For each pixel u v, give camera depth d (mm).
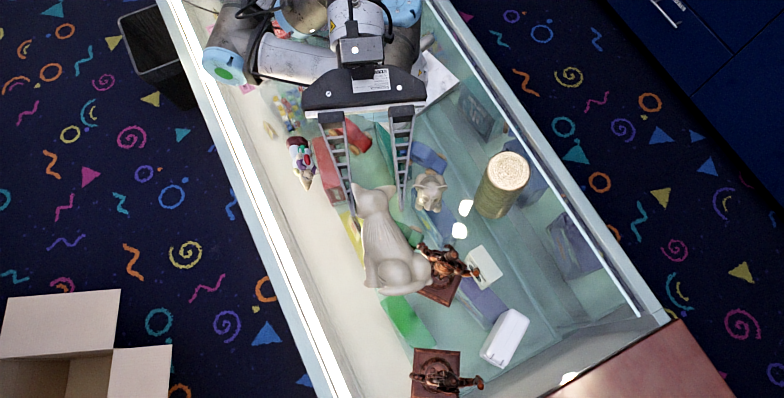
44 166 1863
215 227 1767
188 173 1847
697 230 1748
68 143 1899
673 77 1858
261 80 722
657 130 1899
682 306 1649
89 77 2012
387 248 446
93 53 2057
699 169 1836
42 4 2158
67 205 1803
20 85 2000
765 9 1416
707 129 1888
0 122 1936
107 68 2028
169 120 1934
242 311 1655
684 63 1779
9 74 2021
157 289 1685
